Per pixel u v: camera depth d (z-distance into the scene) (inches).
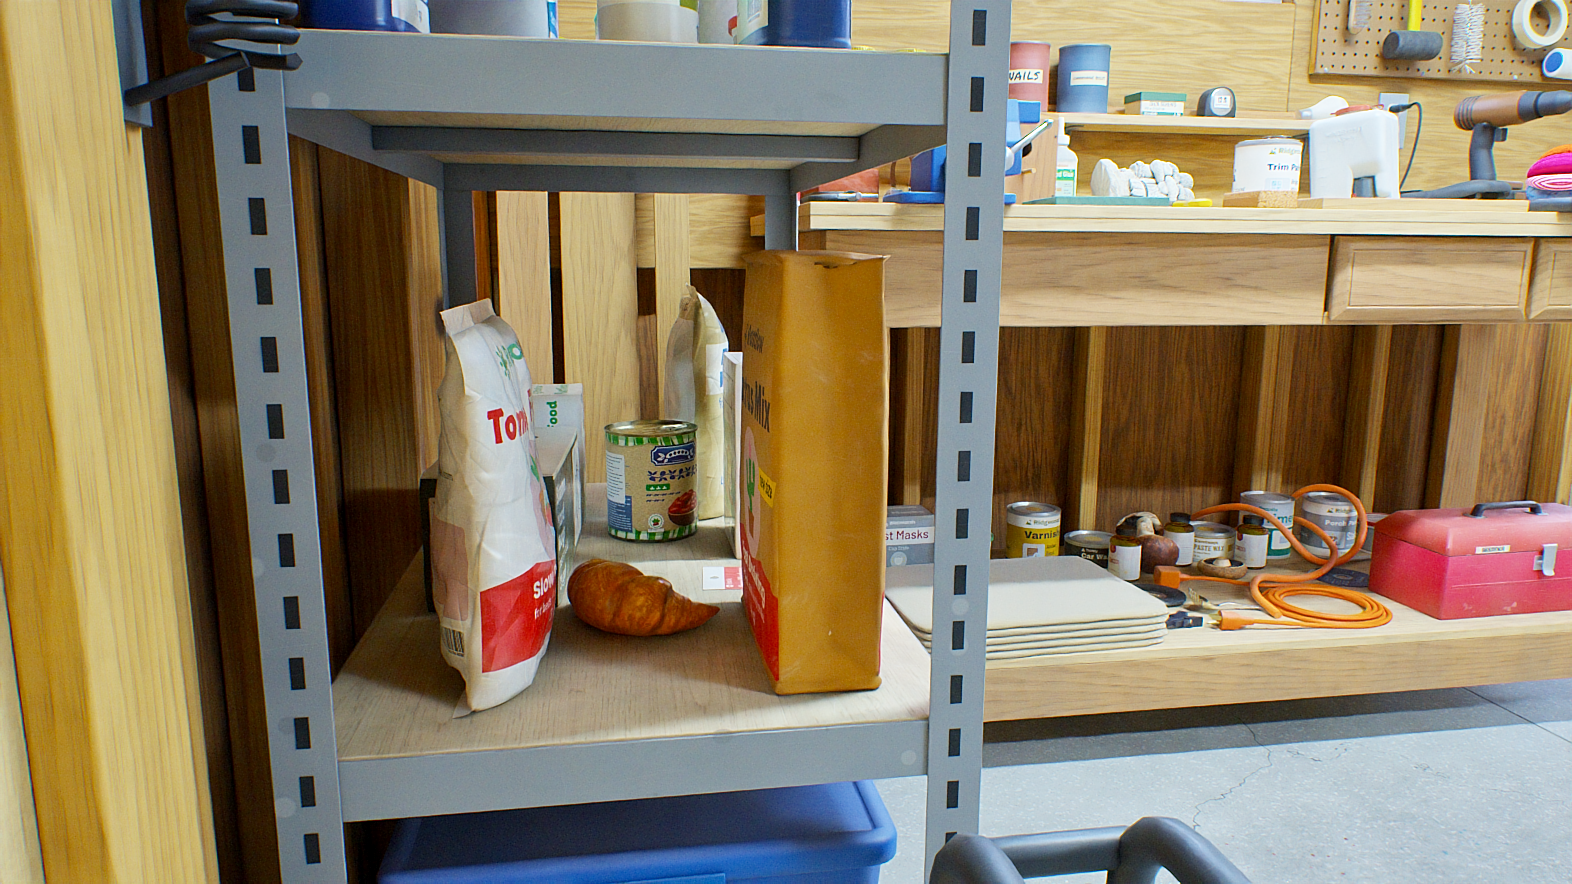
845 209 56.80
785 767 27.08
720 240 81.22
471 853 29.91
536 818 31.78
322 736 24.80
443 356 63.21
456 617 27.90
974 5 24.31
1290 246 63.33
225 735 33.45
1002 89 24.78
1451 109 89.68
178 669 19.04
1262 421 92.50
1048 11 82.33
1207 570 80.80
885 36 80.56
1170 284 62.46
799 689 28.76
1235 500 95.95
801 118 24.20
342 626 34.42
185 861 19.11
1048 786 65.20
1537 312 66.38
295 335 23.10
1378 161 69.72
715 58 23.64
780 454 27.44
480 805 25.87
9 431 15.06
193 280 30.93
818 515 27.80
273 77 22.11
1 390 14.94
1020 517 82.11
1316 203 62.55
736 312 85.97
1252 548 83.39
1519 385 99.87
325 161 45.56
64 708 15.87
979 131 24.86
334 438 47.26
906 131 32.84
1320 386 96.28
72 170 15.74
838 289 27.12
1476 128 76.58
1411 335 96.93
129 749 17.07
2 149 14.40
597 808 32.37
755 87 23.91
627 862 29.43
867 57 24.21
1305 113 83.96
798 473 27.54
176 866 18.73
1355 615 71.52
